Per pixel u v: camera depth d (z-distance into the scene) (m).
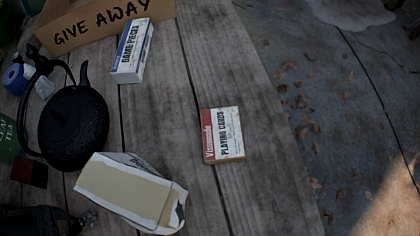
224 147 0.374
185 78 0.462
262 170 0.375
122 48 0.460
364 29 1.535
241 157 0.366
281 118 0.411
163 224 0.254
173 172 0.384
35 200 0.367
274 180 0.366
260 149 0.390
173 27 0.528
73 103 0.367
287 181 0.363
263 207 0.349
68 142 0.337
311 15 1.606
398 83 1.302
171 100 0.443
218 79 0.456
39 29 0.427
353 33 1.514
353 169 1.101
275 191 0.358
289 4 1.668
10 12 1.899
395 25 1.562
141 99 0.450
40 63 0.465
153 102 0.445
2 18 1.785
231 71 0.461
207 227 0.341
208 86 0.450
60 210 0.290
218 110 0.402
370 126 1.194
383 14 1.622
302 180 0.361
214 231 0.338
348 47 1.456
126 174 0.290
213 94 0.442
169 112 0.433
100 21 0.485
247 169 0.378
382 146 1.130
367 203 1.003
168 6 0.507
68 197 0.371
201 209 0.355
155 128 0.421
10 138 0.367
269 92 0.435
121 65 0.440
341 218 0.995
